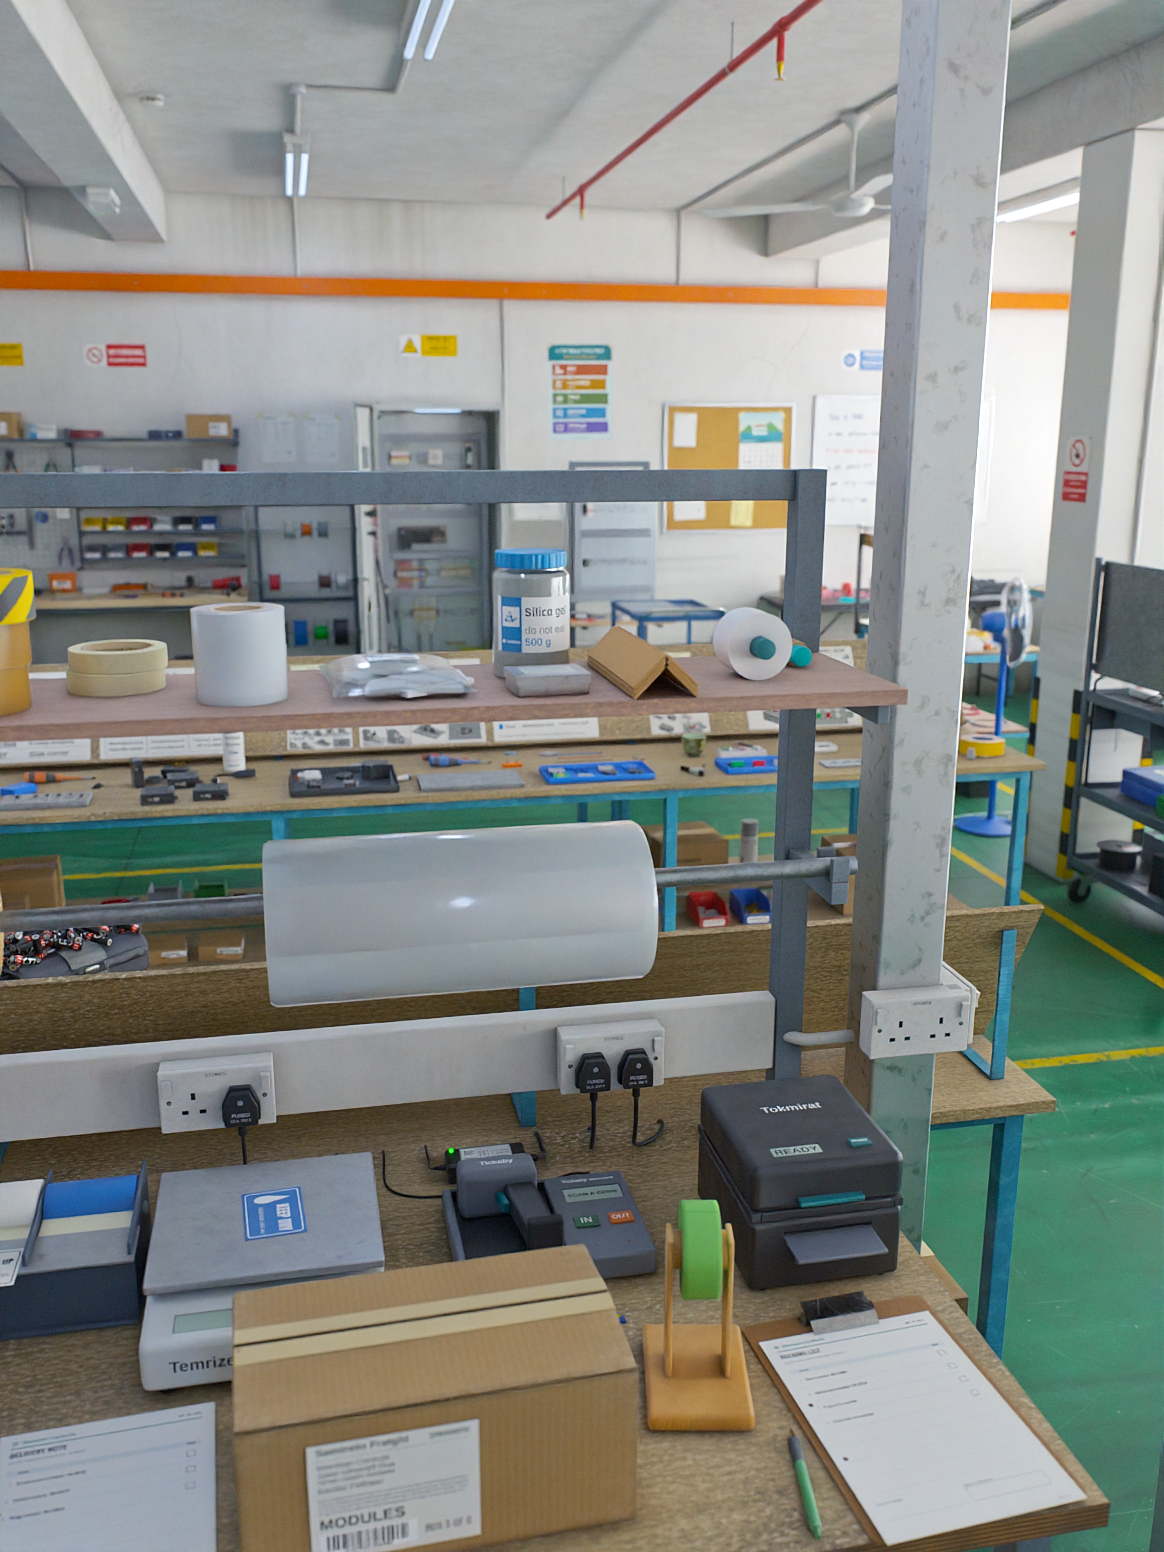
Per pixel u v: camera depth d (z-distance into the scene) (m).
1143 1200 3.381
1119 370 5.204
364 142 6.619
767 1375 1.473
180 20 4.647
